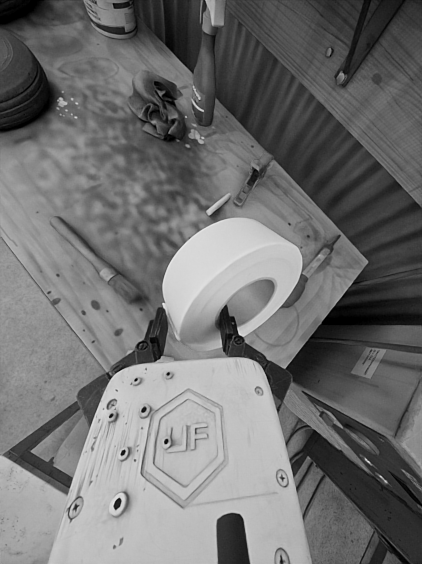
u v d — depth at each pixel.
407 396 0.380
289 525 0.062
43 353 0.989
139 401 0.092
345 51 0.306
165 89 0.411
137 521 0.060
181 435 0.081
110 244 0.362
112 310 0.334
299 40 0.338
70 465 0.718
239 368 0.111
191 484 0.068
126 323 0.333
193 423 0.086
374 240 0.578
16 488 0.331
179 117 0.419
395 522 0.673
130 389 0.097
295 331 0.403
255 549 0.057
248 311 0.226
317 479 1.129
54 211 0.355
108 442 0.078
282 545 0.058
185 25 0.595
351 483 0.855
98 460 0.073
